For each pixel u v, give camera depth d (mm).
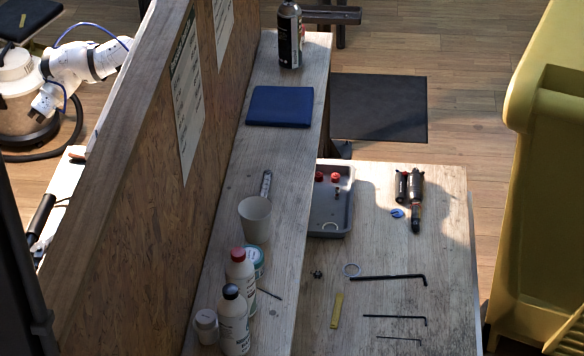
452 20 5110
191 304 1726
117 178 1191
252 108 2195
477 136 4293
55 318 1008
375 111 4462
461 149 4222
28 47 4830
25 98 4117
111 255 1178
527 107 2377
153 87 1350
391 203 2617
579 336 2959
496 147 4225
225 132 2005
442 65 4764
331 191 2660
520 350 3316
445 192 2647
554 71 2445
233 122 2107
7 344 929
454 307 2308
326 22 3574
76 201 1158
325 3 3646
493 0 5267
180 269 1609
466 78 4666
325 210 2597
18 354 938
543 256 2869
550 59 2451
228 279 1639
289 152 2080
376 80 4668
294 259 1817
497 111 4440
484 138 4280
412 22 5106
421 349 2209
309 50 2410
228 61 1994
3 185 802
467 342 2221
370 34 5022
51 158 4263
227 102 2010
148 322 1396
